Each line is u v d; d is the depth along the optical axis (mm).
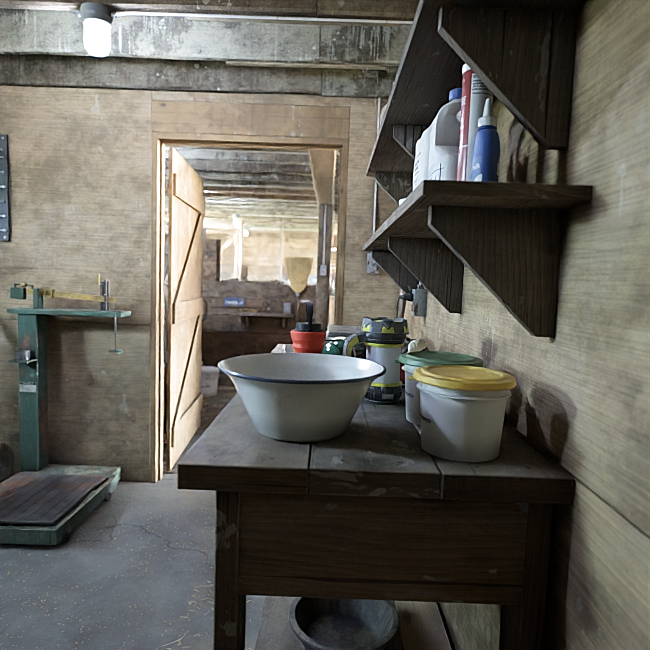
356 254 2738
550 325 831
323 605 1452
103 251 2745
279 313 5056
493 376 831
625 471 624
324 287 5152
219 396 4972
